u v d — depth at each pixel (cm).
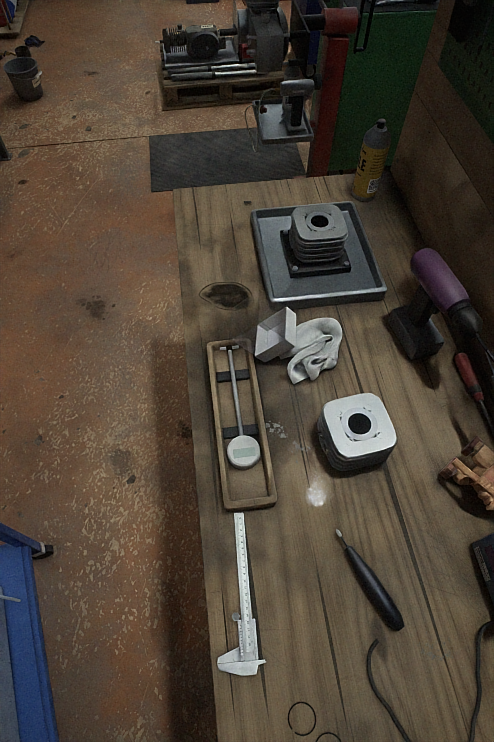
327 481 81.4
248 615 70.0
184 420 186.6
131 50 346.3
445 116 96.1
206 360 94.5
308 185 123.3
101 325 211.3
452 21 81.6
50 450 179.9
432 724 63.3
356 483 81.2
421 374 92.8
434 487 80.8
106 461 177.6
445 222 101.3
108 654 144.4
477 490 76.9
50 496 170.5
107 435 183.2
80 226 245.4
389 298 103.0
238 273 106.9
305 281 104.0
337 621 70.1
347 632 69.3
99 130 291.4
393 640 68.7
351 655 67.7
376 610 70.8
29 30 365.3
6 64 298.1
